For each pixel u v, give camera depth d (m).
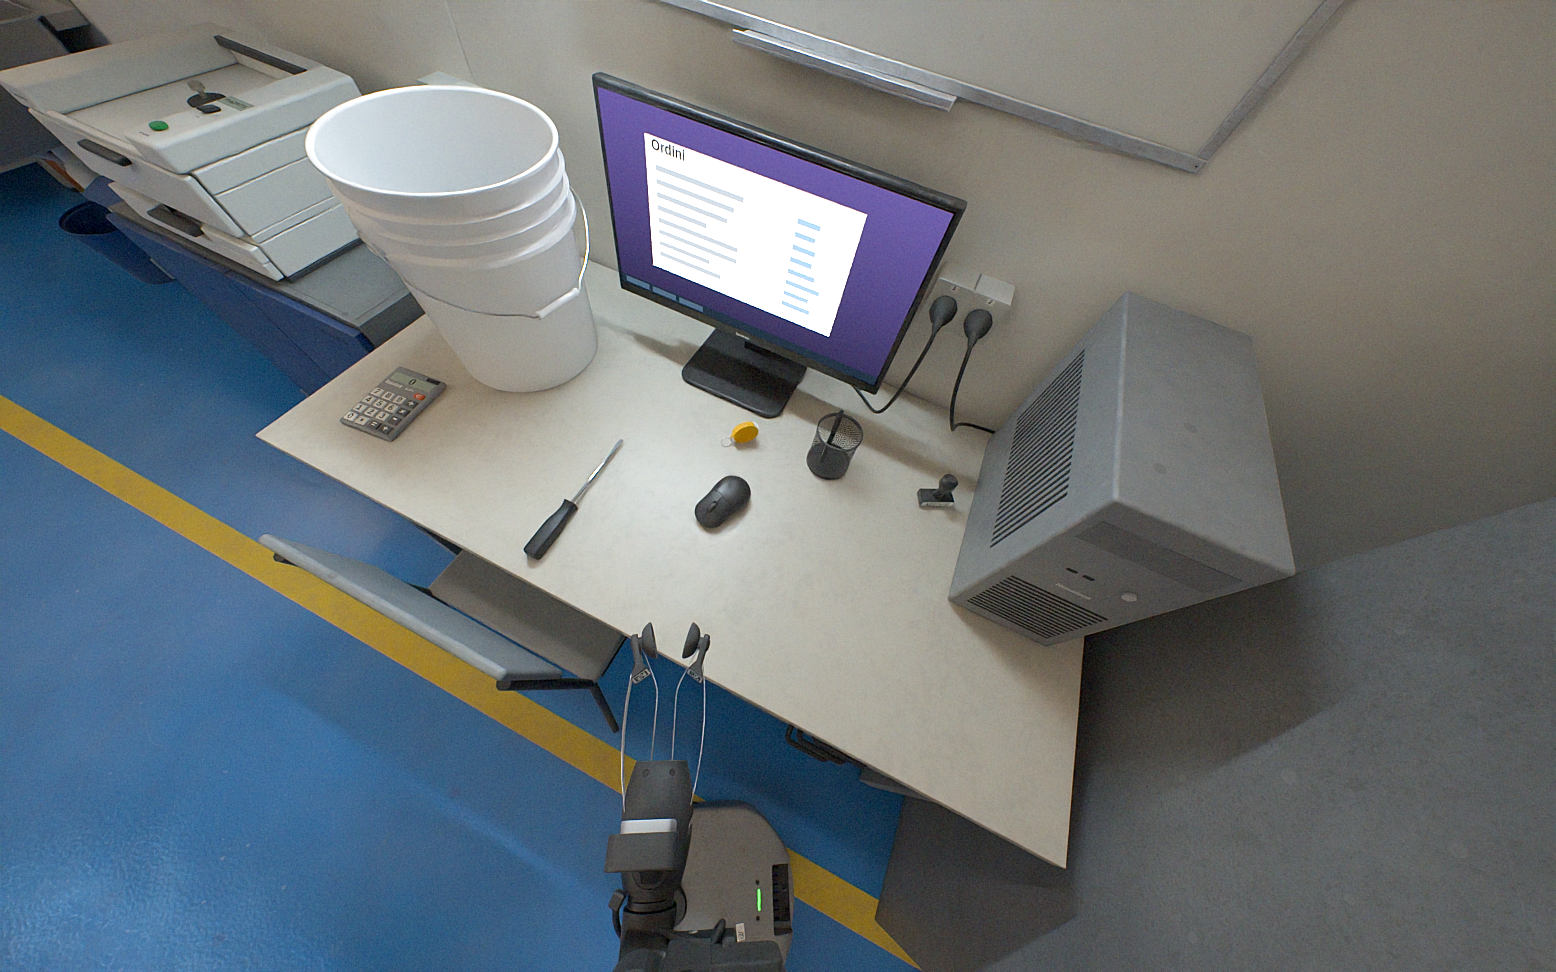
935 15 0.524
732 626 0.682
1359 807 0.400
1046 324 0.747
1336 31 0.428
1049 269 0.683
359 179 0.643
